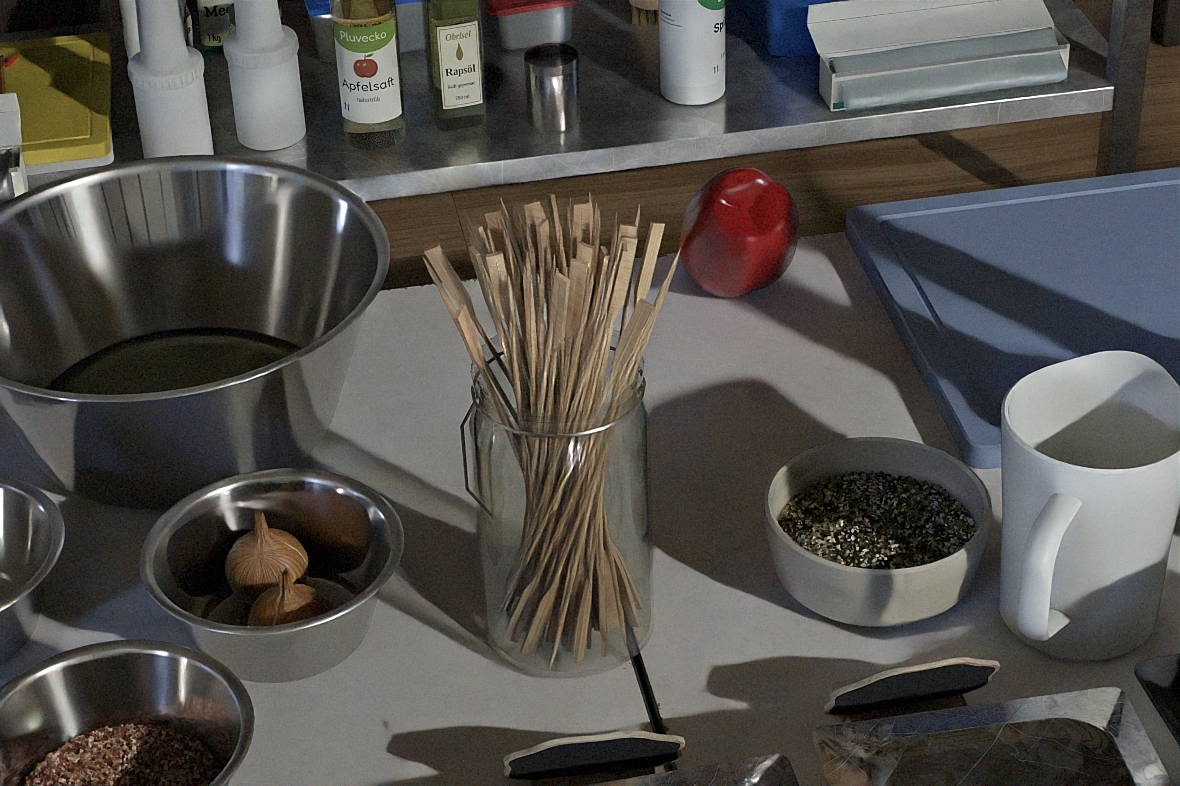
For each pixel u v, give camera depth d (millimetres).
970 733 1260
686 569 1490
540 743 1341
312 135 3015
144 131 2924
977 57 3016
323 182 1655
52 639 1456
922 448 1495
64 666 1340
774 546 1438
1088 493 1321
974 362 1635
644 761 1312
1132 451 1415
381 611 1467
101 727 1358
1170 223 1779
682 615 1453
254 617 1403
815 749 1262
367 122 2944
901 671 1306
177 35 2866
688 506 1544
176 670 1345
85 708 1352
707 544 1510
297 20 3296
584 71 3135
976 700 1380
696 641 1433
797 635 1434
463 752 1360
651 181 3388
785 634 1435
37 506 1467
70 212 1674
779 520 1474
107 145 2942
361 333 1729
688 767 1343
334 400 1585
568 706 1389
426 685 1409
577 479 1356
